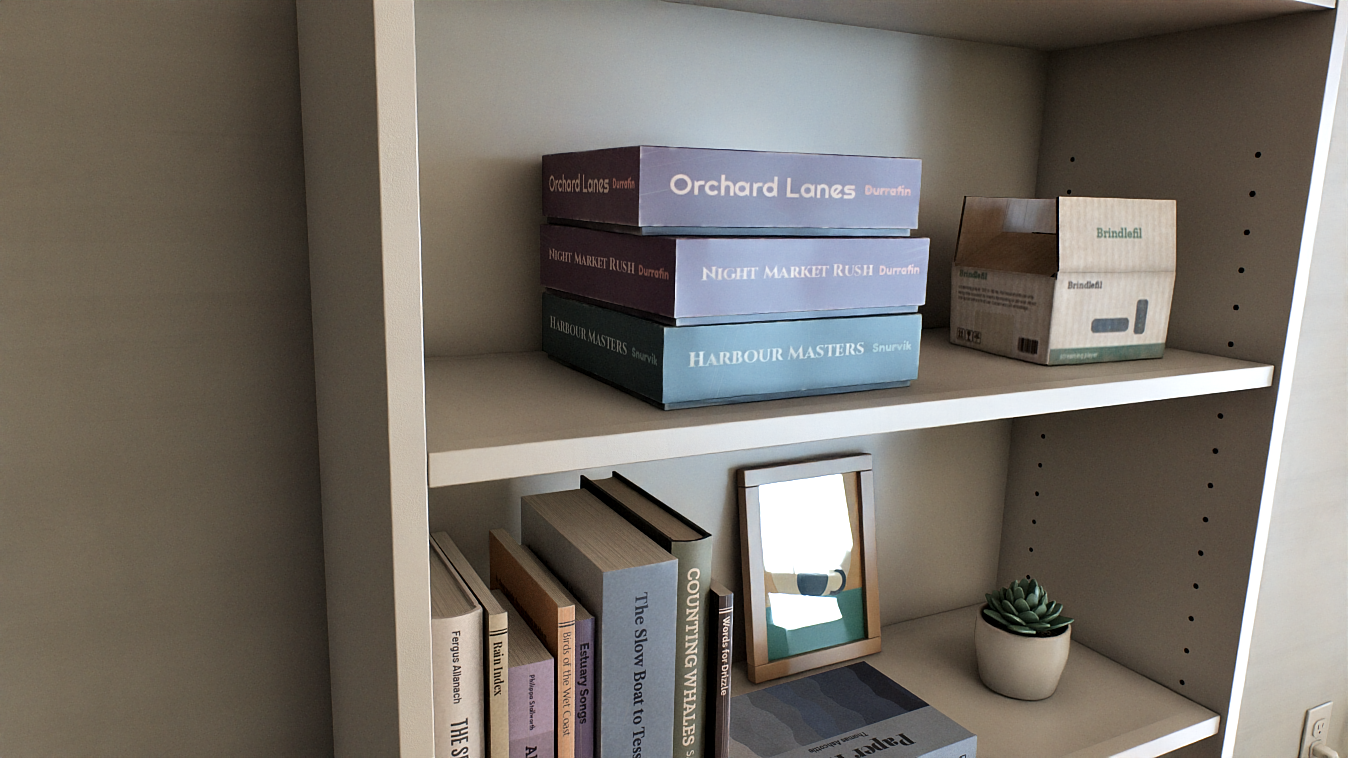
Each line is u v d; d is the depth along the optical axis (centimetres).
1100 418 92.8
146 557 69.0
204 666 72.3
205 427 69.2
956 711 83.1
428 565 46.1
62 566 66.6
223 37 65.1
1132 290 76.2
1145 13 75.3
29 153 61.2
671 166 54.0
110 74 62.5
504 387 61.2
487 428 50.6
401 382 43.8
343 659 65.1
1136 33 84.1
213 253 67.3
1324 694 155.9
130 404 66.6
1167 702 85.5
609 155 57.6
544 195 71.0
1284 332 76.6
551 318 70.0
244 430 70.5
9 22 59.5
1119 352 76.9
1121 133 88.6
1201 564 84.4
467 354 73.0
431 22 67.3
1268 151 76.8
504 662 52.7
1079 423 95.0
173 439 68.3
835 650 90.6
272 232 68.8
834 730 73.4
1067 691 87.0
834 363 60.7
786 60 81.3
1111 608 93.2
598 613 55.7
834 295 59.5
